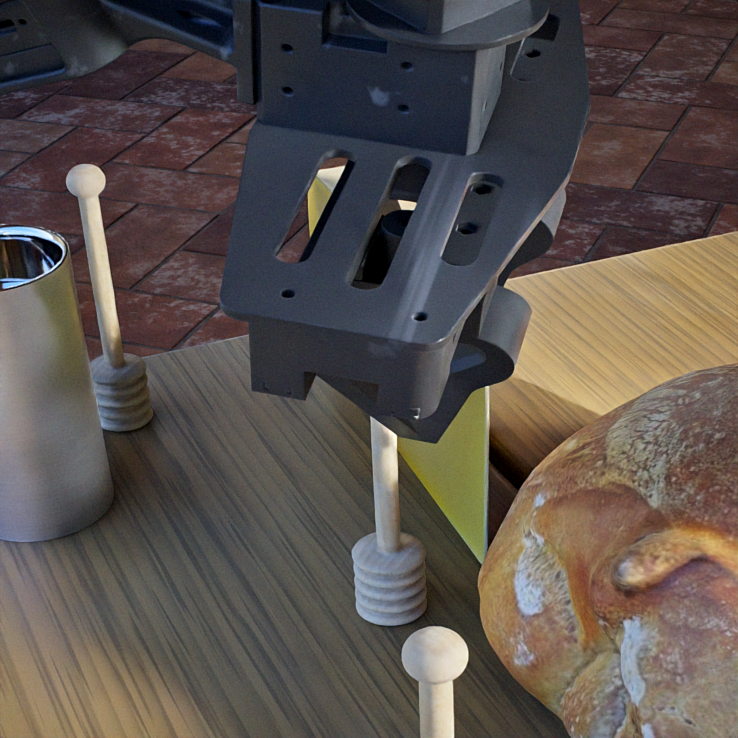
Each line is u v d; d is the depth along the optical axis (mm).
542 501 412
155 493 510
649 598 359
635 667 357
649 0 3313
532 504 419
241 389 566
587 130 2655
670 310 610
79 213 2404
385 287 291
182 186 2487
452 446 470
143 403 543
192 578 470
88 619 454
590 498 391
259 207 306
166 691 426
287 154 319
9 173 2562
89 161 2590
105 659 438
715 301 616
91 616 455
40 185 2508
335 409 553
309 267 294
